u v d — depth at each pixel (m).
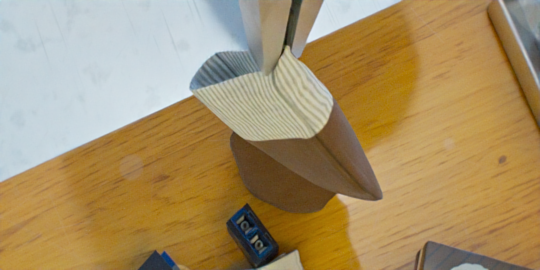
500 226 0.534
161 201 0.539
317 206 0.526
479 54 0.560
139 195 0.540
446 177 0.542
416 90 0.555
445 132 0.548
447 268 0.488
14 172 0.687
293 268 0.519
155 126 0.550
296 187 0.522
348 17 0.716
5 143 0.693
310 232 0.534
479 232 0.534
